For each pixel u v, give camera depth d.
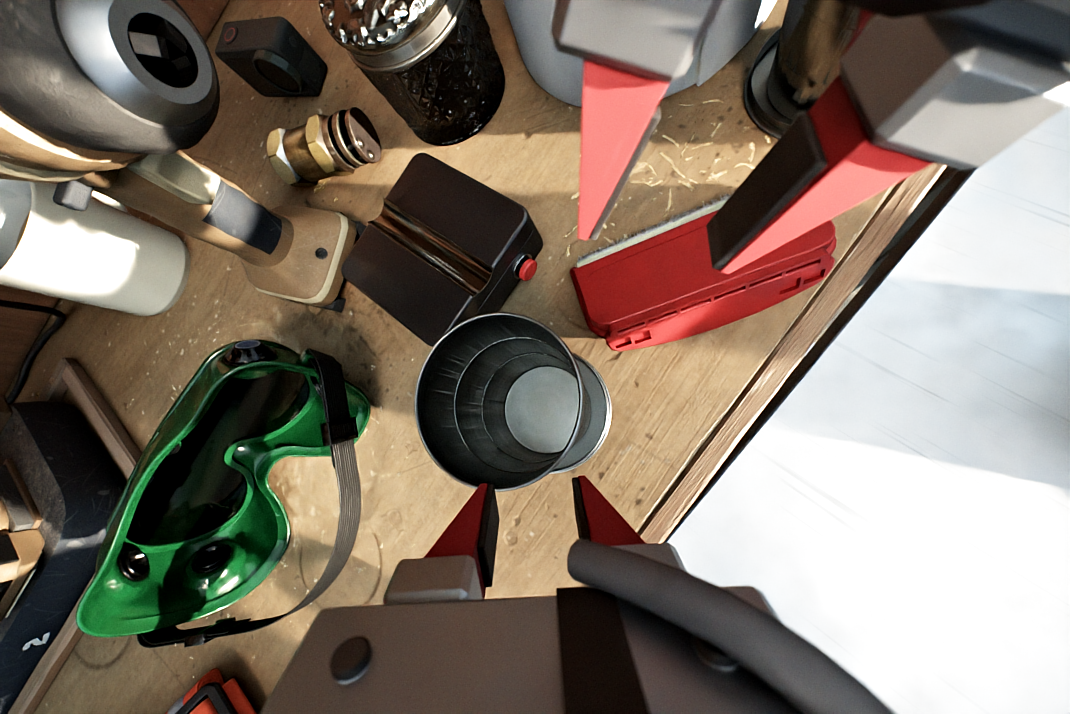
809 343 0.181
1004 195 0.269
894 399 0.273
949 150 0.053
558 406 0.214
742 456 0.299
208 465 0.243
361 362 0.265
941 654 0.248
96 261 0.282
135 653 0.297
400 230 0.228
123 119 0.092
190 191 0.175
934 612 0.251
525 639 0.060
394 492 0.242
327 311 0.281
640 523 0.194
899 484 0.266
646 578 0.059
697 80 0.210
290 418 0.264
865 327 0.284
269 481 0.277
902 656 0.253
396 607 0.068
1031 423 0.249
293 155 0.268
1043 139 0.266
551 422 0.214
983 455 0.254
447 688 0.055
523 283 0.233
